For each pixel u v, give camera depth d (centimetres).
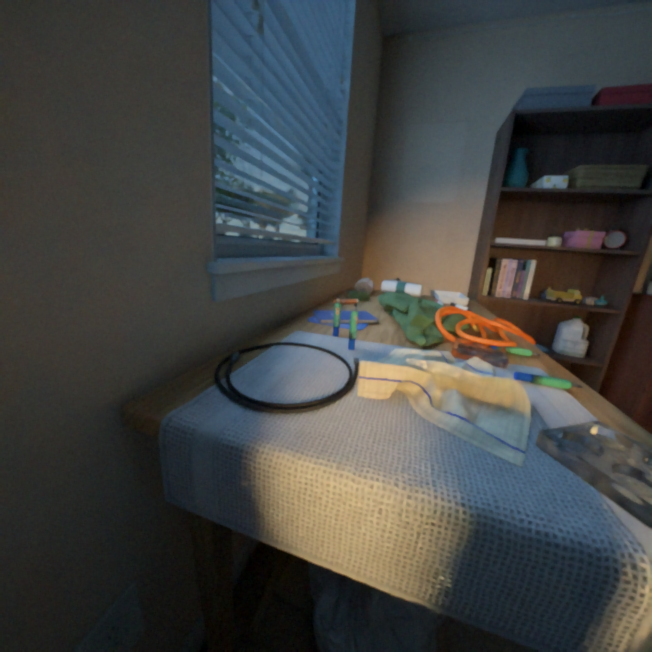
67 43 26.8
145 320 40.1
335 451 29.2
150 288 40.2
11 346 26.1
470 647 66.0
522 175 152.5
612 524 22.3
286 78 73.2
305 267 95.6
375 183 198.3
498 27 157.2
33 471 29.0
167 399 37.1
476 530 22.6
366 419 35.5
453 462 28.8
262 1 59.0
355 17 114.9
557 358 159.7
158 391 38.9
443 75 171.2
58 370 30.2
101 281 33.4
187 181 43.9
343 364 52.3
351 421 34.9
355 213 165.1
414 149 185.8
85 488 34.6
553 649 22.3
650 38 139.3
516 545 21.7
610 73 147.2
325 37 95.5
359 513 25.6
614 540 20.9
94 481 35.6
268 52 63.3
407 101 180.5
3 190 24.1
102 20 29.4
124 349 37.5
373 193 200.3
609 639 20.6
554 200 162.3
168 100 38.5
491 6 148.1
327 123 108.4
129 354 38.3
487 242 157.8
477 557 22.7
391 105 183.9
